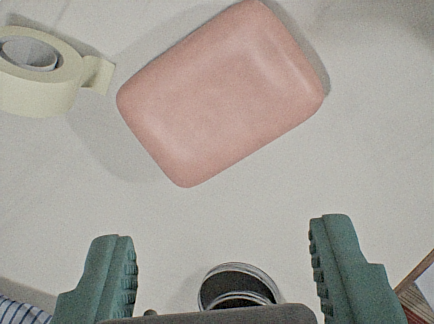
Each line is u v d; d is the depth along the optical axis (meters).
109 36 0.407
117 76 0.415
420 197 0.404
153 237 0.453
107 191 0.447
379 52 0.378
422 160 0.396
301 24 0.381
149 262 0.461
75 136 0.437
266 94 0.371
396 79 0.381
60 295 0.191
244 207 0.431
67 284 0.483
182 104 0.384
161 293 0.469
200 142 0.390
